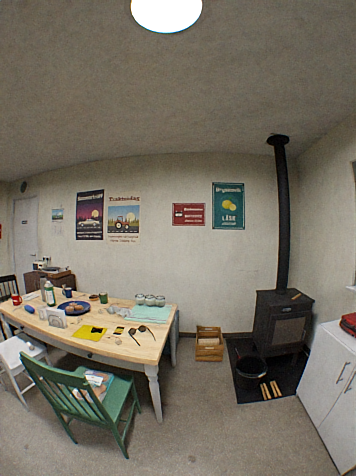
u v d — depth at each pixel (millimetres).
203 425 803
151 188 2156
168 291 2156
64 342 802
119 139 1690
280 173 1599
